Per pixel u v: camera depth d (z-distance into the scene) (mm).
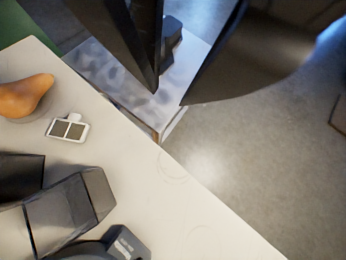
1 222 209
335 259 963
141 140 275
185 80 491
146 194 245
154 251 221
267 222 985
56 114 270
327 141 1270
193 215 244
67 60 458
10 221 210
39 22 1296
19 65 293
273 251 241
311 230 1004
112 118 282
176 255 222
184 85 484
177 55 523
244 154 1128
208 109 1222
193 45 550
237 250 235
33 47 312
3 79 279
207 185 1015
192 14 1601
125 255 196
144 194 245
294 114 1322
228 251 233
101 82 447
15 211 215
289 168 1138
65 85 292
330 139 1281
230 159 1100
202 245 231
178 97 465
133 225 228
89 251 188
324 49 1697
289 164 1149
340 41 1792
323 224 1028
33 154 243
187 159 1057
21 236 206
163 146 1067
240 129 1197
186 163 1047
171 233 231
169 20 503
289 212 1026
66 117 271
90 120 275
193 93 67
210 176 1038
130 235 210
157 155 269
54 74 297
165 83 477
